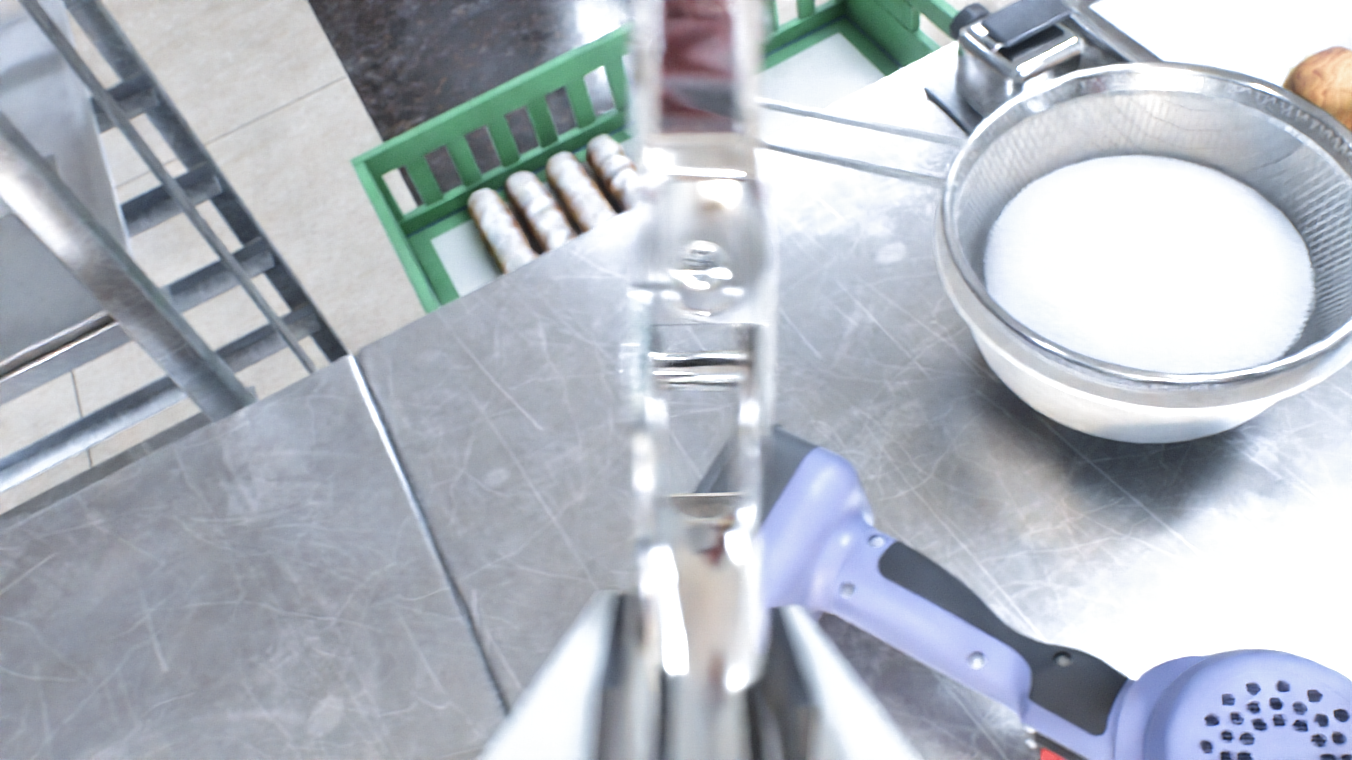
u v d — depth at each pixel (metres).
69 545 0.557
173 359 0.661
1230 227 0.458
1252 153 0.476
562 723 0.086
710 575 0.104
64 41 0.739
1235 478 0.461
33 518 0.572
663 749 0.102
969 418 0.500
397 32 2.163
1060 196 0.487
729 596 0.104
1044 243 0.472
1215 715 0.328
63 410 1.768
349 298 1.785
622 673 0.116
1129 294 0.447
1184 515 0.456
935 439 0.498
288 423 0.574
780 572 0.404
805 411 0.519
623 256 0.595
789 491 0.415
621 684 0.115
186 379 0.676
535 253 1.141
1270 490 0.455
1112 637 0.434
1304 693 0.323
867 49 1.269
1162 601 0.438
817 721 0.098
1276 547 0.442
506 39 2.085
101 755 0.489
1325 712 0.319
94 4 0.934
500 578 0.500
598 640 0.109
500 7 2.144
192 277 1.171
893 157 0.598
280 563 0.527
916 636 0.395
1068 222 0.475
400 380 0.576
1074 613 0.442
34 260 0.718
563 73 1.182
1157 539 0.453
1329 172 0.447
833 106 0.628
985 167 0.483
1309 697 0.326
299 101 2.100
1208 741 0.338
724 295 0.104
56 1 0.883
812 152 0.484
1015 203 0.494
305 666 0.494
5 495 1.691
